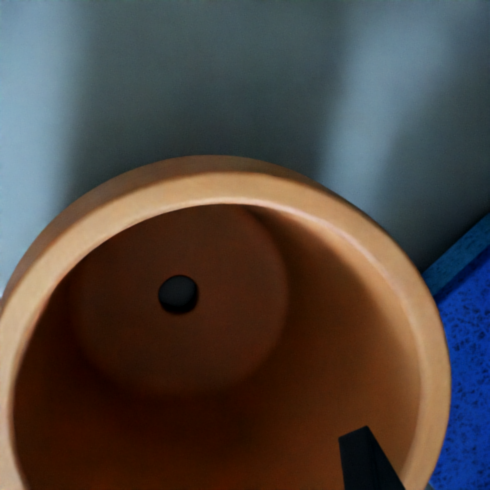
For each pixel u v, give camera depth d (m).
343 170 0.382
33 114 0.364
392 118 0.381
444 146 0.385
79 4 0.359
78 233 0.273
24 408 0.295
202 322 0.379
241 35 0.368
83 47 0.362
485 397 0.377
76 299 0.371
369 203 0.386
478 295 0.369
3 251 0.372
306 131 0.377
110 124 0.368
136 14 0.362
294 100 0.375
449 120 0.383
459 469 0.382
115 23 0.361
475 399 0.377
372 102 0.378
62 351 0.350
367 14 0.372
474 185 0.390
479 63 0.381
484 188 0.390
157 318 0.376
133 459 0.344
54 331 0.341
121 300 0.373
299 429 0.346
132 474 0.337
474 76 0.381
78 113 0.366
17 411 0.287
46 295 0.276
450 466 0.381
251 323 0.381
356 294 0.321
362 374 0.328
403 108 0.380
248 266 0.377
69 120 0.366
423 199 0.388
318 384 0.350
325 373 0.348
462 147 0.386
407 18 0.374
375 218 0.387
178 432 0.365
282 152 0.378
